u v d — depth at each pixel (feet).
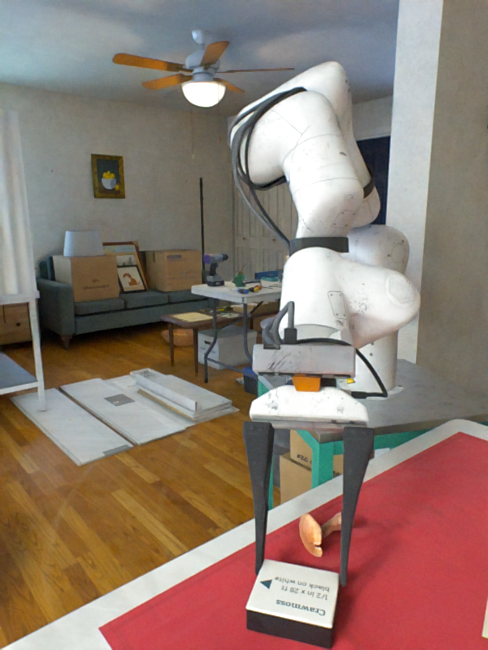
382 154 18.381
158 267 17.657
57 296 14.864
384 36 11.854
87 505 7.162
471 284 4.992
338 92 2.336
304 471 6.023
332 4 10.019
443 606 1.362
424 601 1.379
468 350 5.178
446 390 3.187
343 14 10.520
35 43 12.183
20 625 5.126
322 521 1.728
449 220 4.540
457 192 4.547
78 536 6.483
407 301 1.789
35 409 10.584
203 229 20.307
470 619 1.321
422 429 2.738
